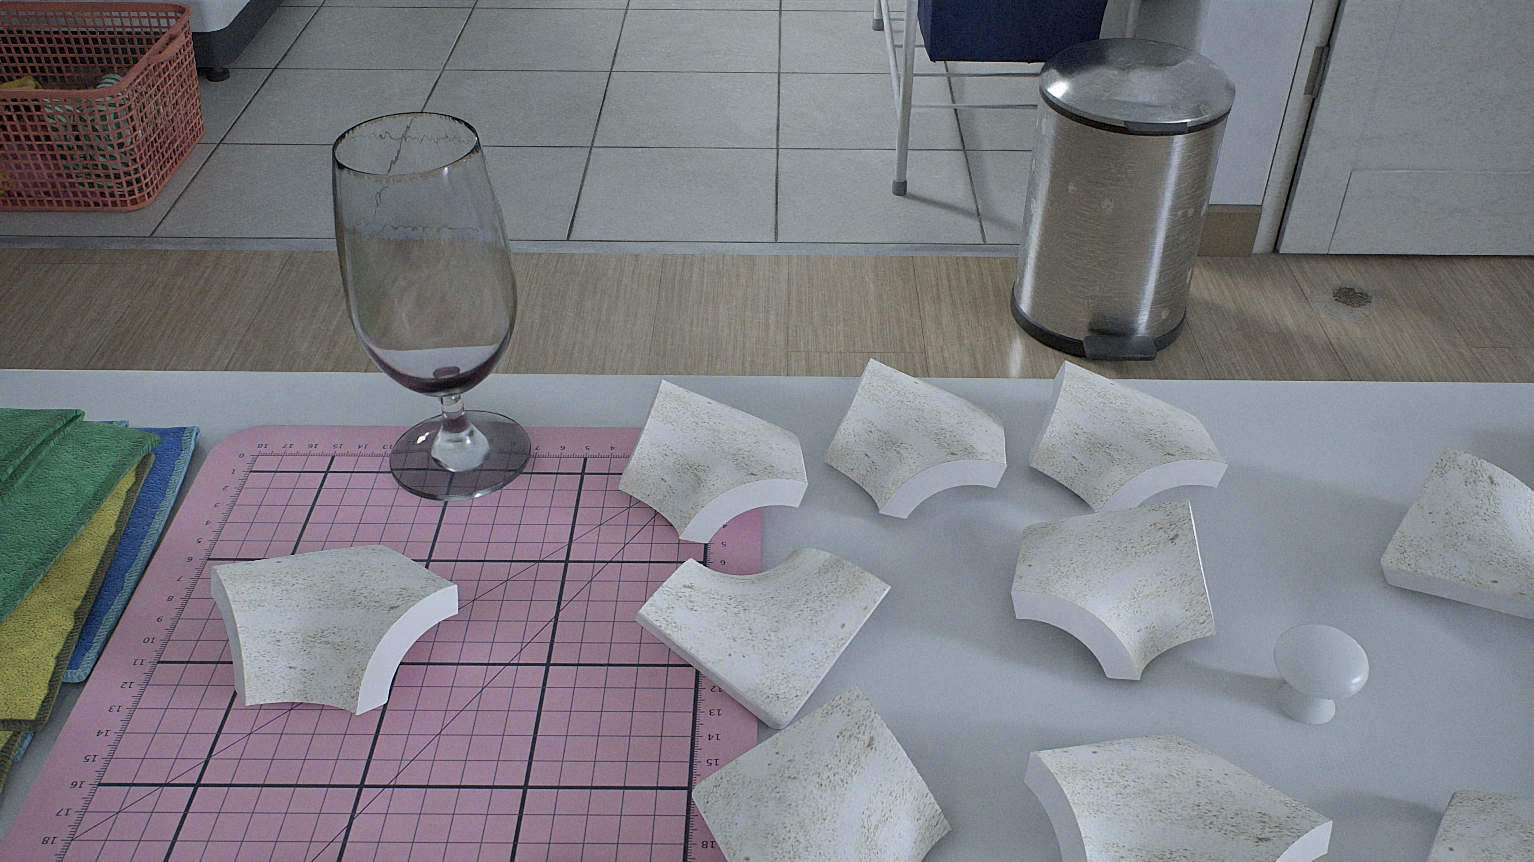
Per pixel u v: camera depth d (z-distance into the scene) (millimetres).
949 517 520
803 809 385
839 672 458
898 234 2174
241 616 437
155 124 2312
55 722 439
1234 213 2079
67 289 2031
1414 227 2080
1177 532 474
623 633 466
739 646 436
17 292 2024
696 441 516
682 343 1928
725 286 2048
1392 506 526
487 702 442
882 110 2538
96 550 489
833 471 541
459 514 514
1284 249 2105
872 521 518
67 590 472
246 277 2061
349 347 1915
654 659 457
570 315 1983
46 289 2031
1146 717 443
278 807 409
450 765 422
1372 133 1993
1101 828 382
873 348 1921
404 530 507
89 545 490
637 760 424
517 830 403
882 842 387
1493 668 461
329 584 452
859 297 2026
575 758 424
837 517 519
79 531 489
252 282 2050
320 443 547
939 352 1914
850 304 2011
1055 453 532
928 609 481
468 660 456
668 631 433
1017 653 465
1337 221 2075
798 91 2603
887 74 2668
